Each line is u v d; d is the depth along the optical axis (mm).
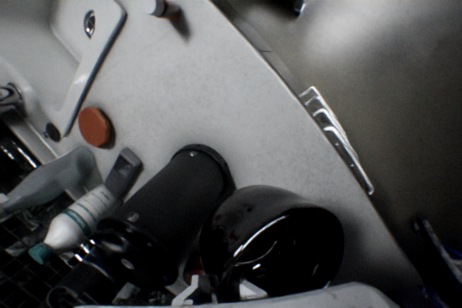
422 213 1126
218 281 136
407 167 1048
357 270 372
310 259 207
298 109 283
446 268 926
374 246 338
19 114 469
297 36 958
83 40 494
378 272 360
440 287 1313
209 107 319
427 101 889
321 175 313
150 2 218
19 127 456
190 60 296
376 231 324
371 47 875
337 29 889
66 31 496
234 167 350
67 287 209
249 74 282
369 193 374
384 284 369
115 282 246
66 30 495
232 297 152
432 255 1224
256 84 285
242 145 330
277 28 968
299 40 963
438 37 781
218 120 324
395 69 879
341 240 172
